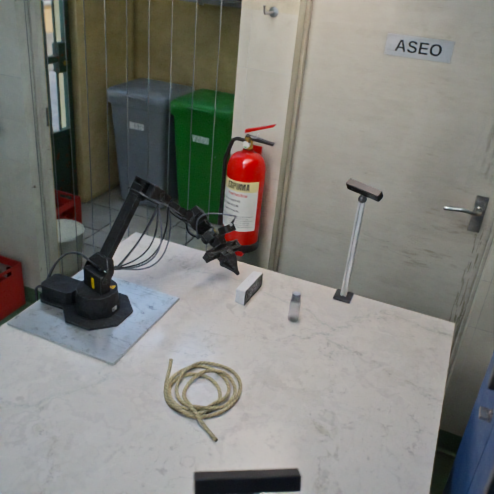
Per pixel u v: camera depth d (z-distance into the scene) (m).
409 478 1.284
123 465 1.253
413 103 1.976
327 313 1.851
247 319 1.785
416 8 1.855
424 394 1.539
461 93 1.902
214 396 1.468
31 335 1.629
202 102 3.723
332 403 1.480
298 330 1.755
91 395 1.436
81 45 3.767
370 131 2.074
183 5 4.046
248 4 1.959
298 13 1.904
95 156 4.225
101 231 3.872
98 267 1.686
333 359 1.642
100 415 1.378
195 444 1.322
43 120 2.658
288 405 1.460
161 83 4.102
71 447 1.285
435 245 2.146
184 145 3.886
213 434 1.341
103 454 1.275
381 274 2.283
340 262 2.336
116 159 4.497
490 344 2.097
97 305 1.671
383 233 2.211
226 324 1.752
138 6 4.188
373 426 1.418
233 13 3.925
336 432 1.390
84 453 1.273
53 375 1.489
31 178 2.698
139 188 1.676
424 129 1.995
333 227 2.286
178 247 2.171
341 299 1.916
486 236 2.056
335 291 1.977
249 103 2.102
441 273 2.180
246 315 1.804
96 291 1.691
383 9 1.896
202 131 3.774
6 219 2.877
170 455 1.288
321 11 1.977
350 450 1.343
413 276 2.232
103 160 4.334
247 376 1.547
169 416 1.393
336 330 1.771
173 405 1.403
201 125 3.756
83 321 1.678
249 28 1.991
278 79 2.022
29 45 2.475
